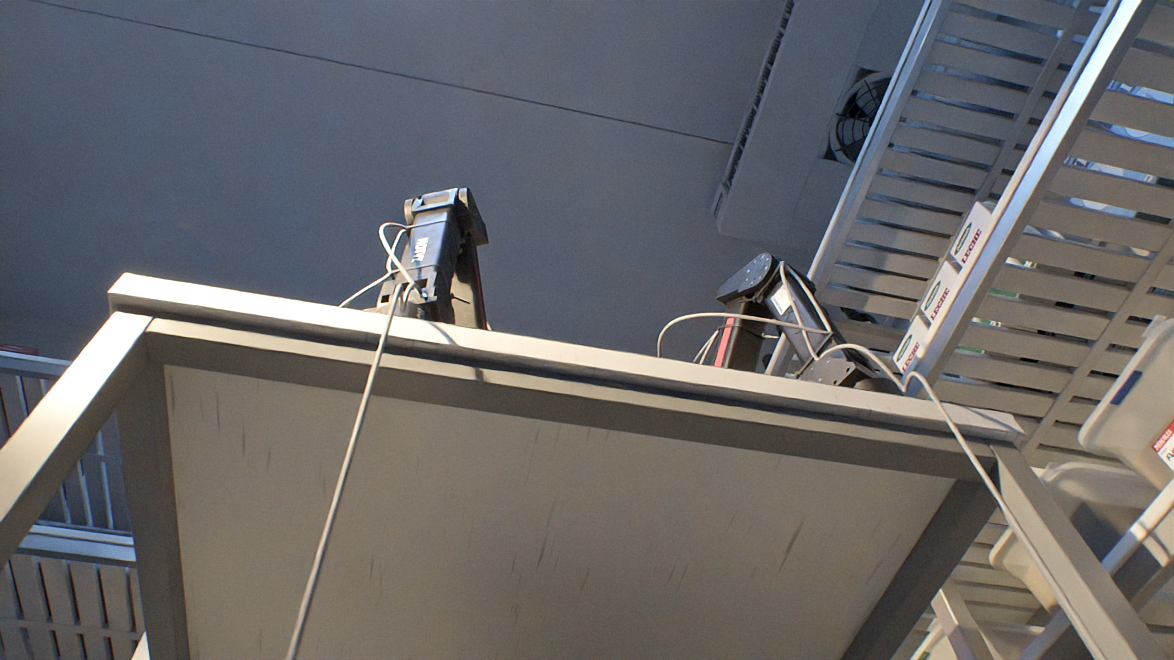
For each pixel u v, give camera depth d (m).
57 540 1.283
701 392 0.742
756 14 2.000
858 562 0.878
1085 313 1.105
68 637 1.434
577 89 2.094
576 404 0.705
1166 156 0.974
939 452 0.748
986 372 1.152
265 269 2.363
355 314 0.716
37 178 2.188
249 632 0.920
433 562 0.861
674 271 2.402
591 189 2.251
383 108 2.108
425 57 2.038
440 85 2.079
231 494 0.799
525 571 0.872
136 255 2.326
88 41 1.992
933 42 1.272
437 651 0.947
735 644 0.954
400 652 0.947
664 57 2.054
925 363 1.124
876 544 0.863
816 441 0.736
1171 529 0.709
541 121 2.139
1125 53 0.874
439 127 2.141
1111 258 1.052
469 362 0.709
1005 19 1.902
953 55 1.314
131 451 0.723
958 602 0.989
